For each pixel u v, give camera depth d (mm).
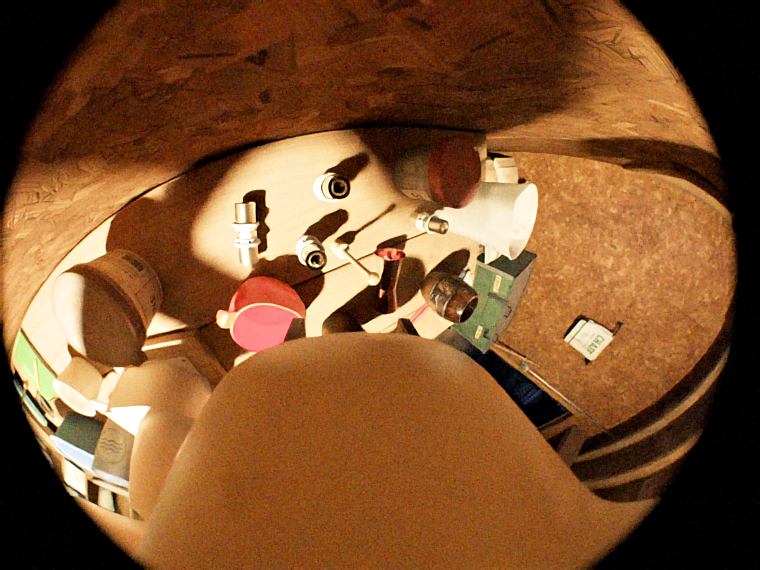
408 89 99
